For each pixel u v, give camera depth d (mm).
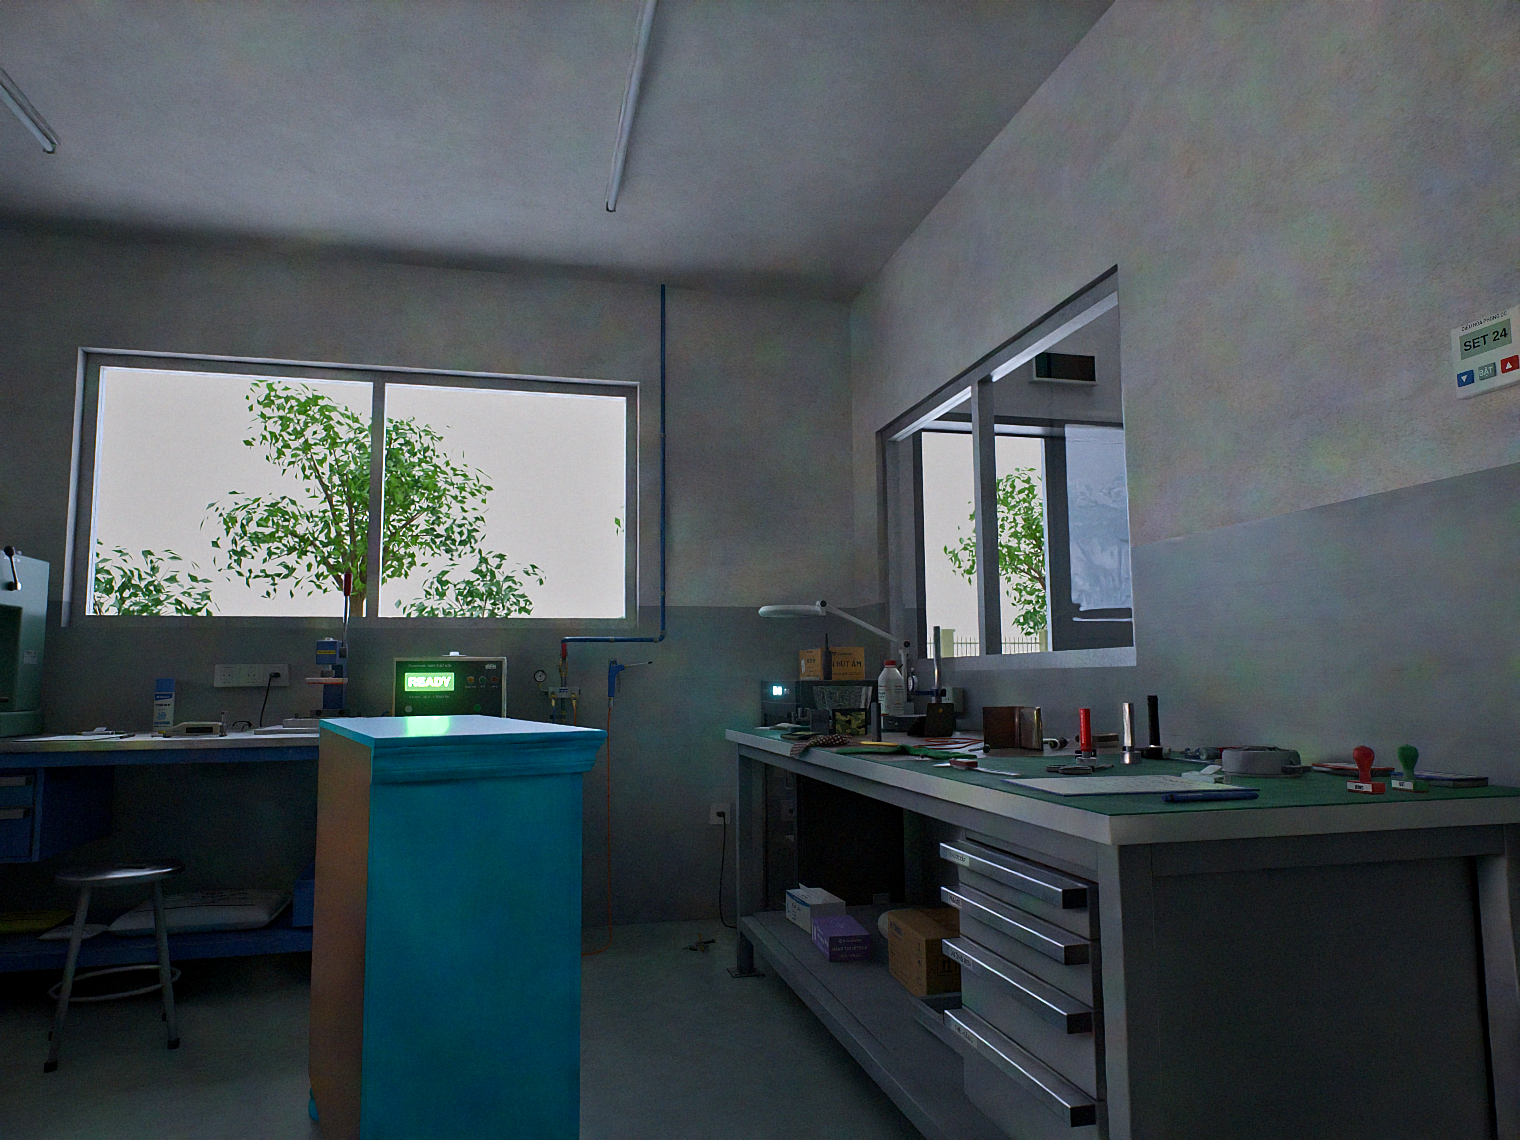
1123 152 2548
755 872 4288
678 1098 2414
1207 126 2235
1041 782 1597
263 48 2755
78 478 3871
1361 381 1815
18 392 3788
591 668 4206
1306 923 1404
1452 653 1630
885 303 4208
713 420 4446
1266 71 2059
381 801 1609
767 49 2780
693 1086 2484
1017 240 3089
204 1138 2224
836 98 3017
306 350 4056
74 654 3745
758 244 4025
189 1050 2761
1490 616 1567
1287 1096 1370
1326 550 1887
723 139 3241
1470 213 1610
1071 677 2750
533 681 4143
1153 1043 1270
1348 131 1852
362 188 3540
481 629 4113
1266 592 2037
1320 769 1745
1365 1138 1393
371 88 2945
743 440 4470
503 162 3371
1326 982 1403
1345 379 1850
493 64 2836
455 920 1648
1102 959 1315
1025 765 1950
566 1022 1721
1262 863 1336
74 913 3575
